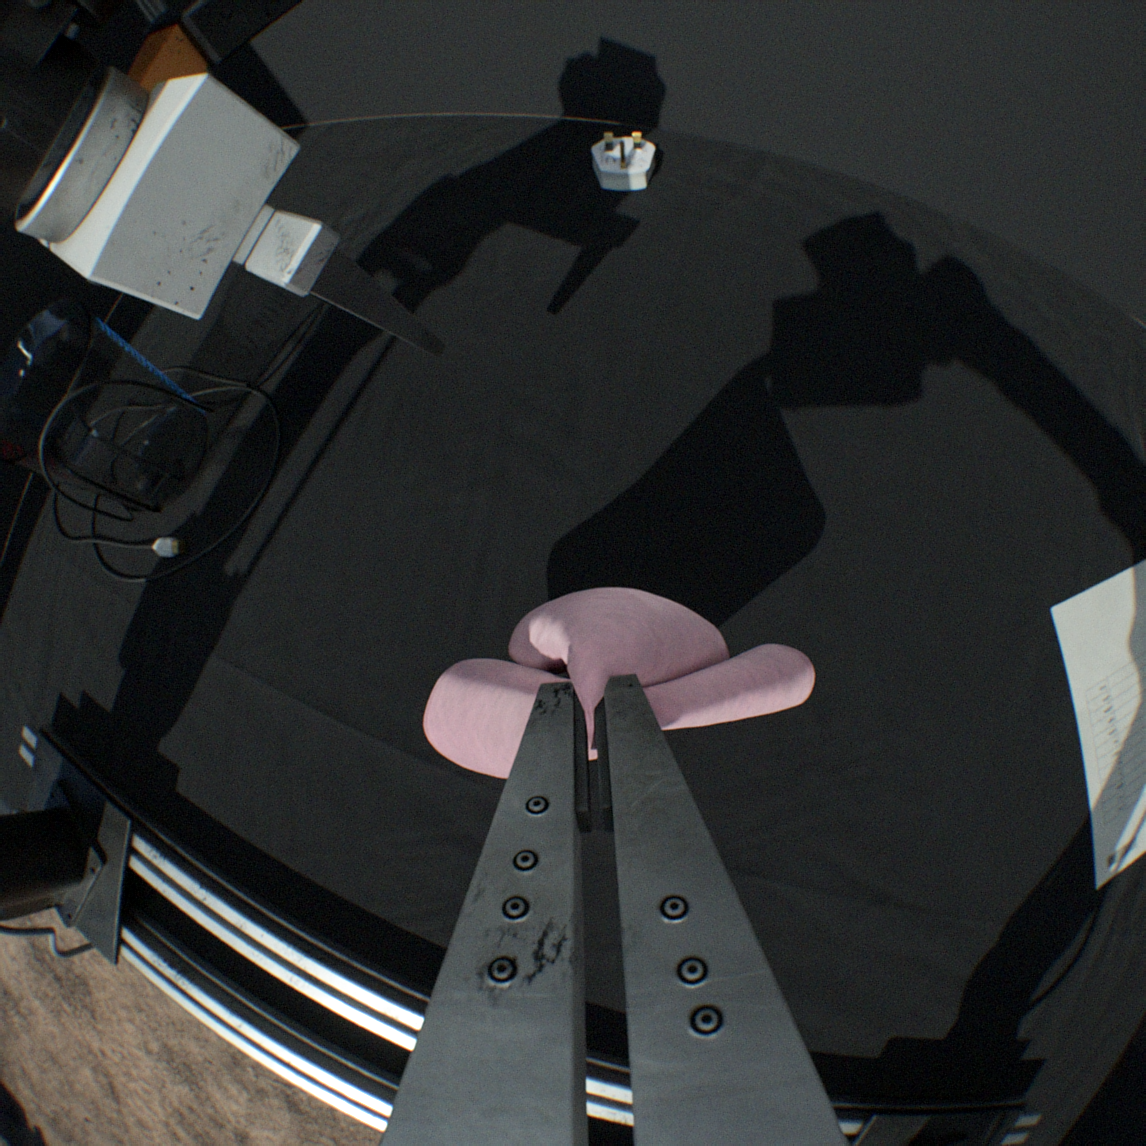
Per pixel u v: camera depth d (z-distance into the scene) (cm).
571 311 34.1
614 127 38.0
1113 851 22.6
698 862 6.5
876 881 25.3
